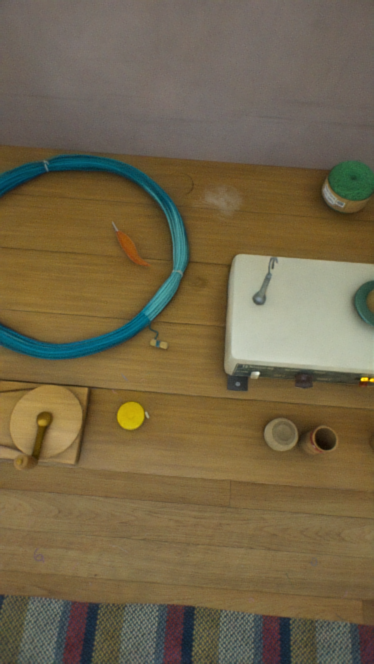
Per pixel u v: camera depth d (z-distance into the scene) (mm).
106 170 927
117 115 999
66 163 913
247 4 749
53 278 831
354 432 727
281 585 1291
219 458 705
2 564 1295
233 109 958
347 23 766
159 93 934
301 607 1269
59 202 904
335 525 1361
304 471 700
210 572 1300
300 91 902
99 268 843
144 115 993
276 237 882
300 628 1246
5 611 1244
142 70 885
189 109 967
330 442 664
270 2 743
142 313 773
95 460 699
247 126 1000
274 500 1385
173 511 1365
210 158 1106
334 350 663
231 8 757
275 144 1045
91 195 914
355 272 720
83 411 709
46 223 882
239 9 758
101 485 1391
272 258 576
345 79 868
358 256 869
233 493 1391
